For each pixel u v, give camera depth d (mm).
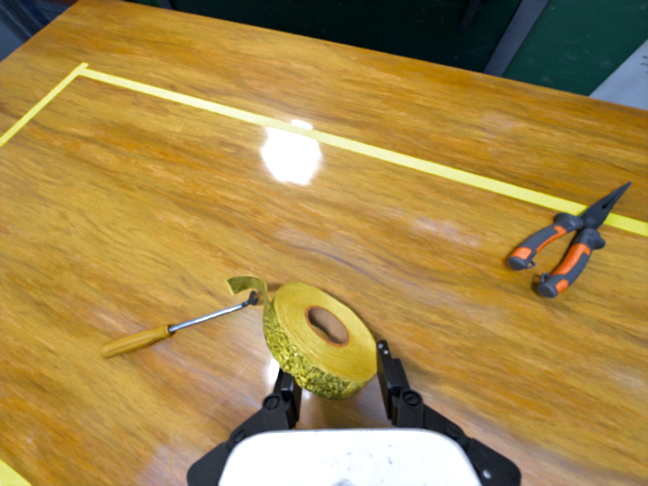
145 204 410
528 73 672
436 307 320
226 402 296
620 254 329
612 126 405
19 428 300
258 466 100
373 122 442
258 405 293
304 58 519
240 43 553
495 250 342
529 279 325
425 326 312
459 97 451
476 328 308
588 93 653
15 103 531
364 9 707
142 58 558
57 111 511
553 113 423
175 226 390
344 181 400
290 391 148
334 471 95
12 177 452
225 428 286
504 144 406
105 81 536
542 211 359
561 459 256
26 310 355
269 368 307
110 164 447
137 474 275
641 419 263
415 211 372
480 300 319
